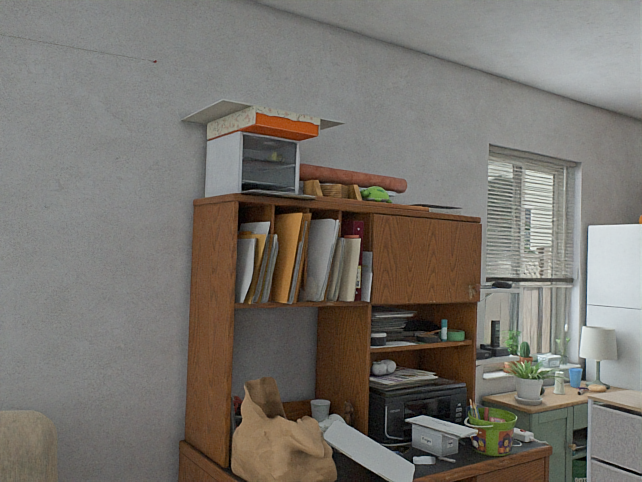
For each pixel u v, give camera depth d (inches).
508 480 82.67
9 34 73.30
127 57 81.50
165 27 84.58
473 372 100.07
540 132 133.76
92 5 78.92
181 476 83.28
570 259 142.34
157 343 83.58
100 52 79.47
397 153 109.36
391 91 108.65
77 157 77.72
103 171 79.58
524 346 131.36
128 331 81.30
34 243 74.73
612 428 86.21
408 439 88.61
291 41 96.53
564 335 144.32
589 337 132.23
